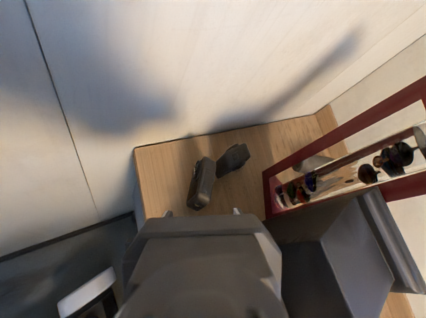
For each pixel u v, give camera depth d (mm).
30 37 145
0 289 733
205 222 148
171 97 276
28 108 199
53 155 287
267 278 98
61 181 371
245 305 62
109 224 946
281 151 534
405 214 499
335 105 611
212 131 448
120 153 365
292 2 212
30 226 537
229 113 398
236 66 272
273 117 531
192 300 58
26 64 160
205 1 173
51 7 134
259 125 524
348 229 230
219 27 203
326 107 623
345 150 590
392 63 485
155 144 390
